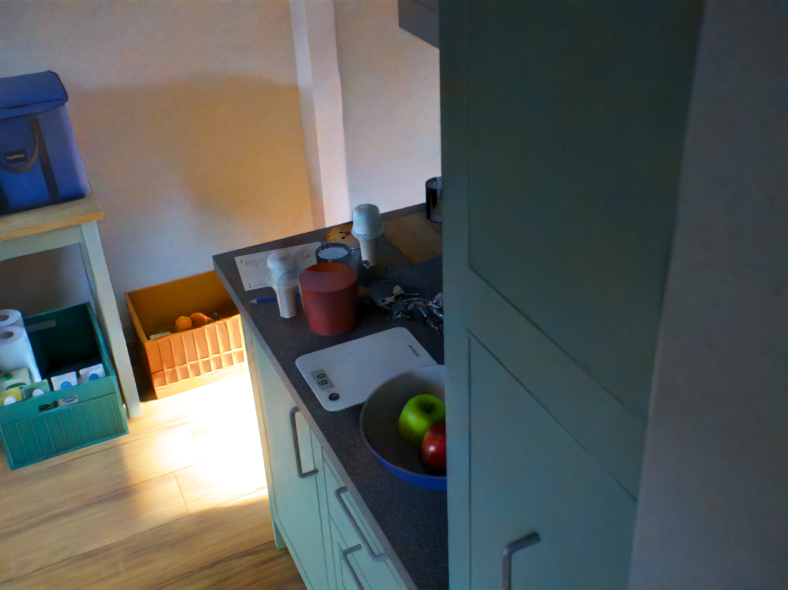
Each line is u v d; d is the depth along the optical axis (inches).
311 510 75.57
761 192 16.39
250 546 98.06
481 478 39.76
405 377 57.21
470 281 35.51
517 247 31.31
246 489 105.35
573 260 28.24
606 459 29.59
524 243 30.79
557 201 28.20
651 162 23.61
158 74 116.07
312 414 59.73
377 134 133.46
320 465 68.19
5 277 119.93
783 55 15.21
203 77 118.66
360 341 65.31
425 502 52.58
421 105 134.37
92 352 127.98
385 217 83.12
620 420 28.20
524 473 35.58
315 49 117.08
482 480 39.72
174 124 119.90
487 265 33.78
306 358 63.84
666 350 20.12
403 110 133.46
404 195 140.45
